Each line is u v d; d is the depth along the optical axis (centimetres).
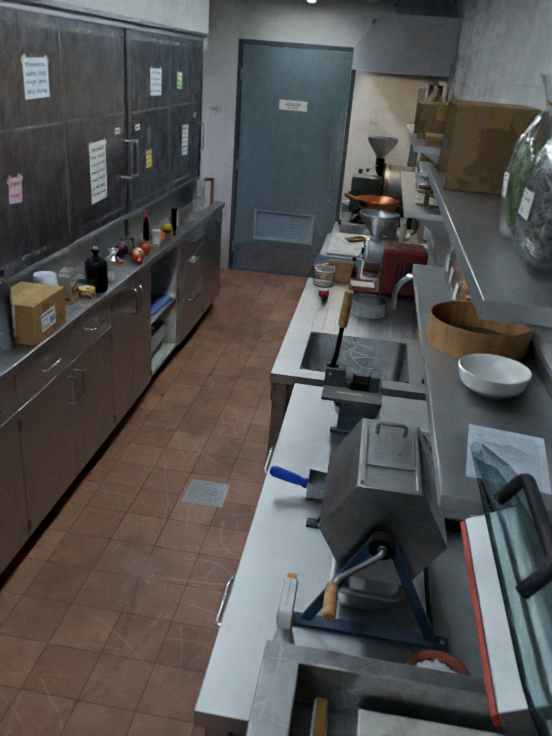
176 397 423.5
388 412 229.8
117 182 375.7
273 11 591.3
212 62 616.0
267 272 688.6
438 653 129.2
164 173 453.2
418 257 335.9
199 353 489.3
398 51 432.8
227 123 635.5
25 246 281.8
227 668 128.1
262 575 152.1
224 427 393.5
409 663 126.1
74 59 305.4
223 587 274.0
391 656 133.7
